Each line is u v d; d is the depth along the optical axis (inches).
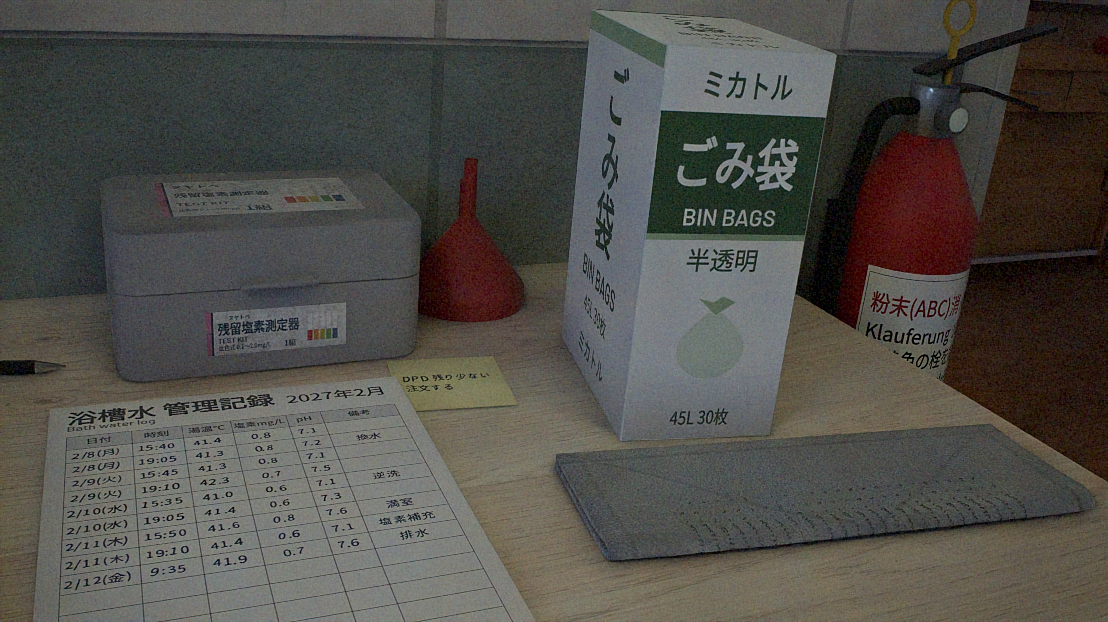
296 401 25.73
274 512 21.23
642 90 23.73
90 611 17.97
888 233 37.15
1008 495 23.94
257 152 31.94
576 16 34.48
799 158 23.78
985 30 41.35
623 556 20.64
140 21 29.25
